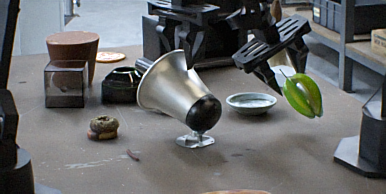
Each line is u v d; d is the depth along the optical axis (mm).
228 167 1637
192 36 2192
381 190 1534
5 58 1409
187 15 1701
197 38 1727
